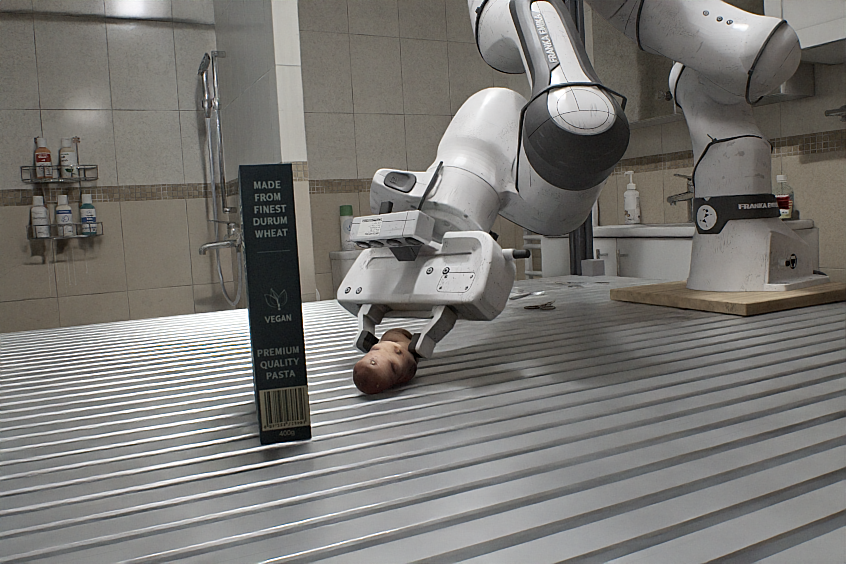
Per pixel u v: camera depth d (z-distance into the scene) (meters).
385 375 0.581
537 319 0.967
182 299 2.782
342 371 0.700
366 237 0.662
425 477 0.397
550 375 0.630
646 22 0.979
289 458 0.443
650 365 0.654
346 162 3.074
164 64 2.702
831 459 0.383
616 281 1.415
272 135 2.164
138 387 0.680
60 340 1.015
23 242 2.508
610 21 1.016
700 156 1.030
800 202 2.119
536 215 0.724
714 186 1.015
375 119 3.127
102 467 0.441
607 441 0.440
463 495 0.368
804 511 0.321
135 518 0.358
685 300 0.980
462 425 0.495
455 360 0.720
